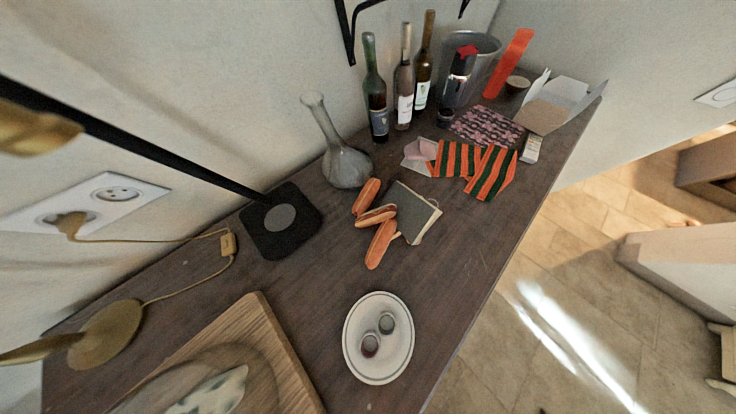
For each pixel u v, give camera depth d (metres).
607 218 1.408
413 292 0.348
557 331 1.032
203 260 0.379
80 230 0.277
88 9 0.179
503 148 0.549
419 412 0.268
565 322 1.055
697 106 0.590
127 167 0.274
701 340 1.012
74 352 0.286
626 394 0.899
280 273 0.366
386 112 0.458
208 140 0.327
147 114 0.253
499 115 0.643
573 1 0.619
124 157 0.265
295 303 0.338
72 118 0.165
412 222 0.337
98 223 0.287
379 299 0.331
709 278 0.907
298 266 0.373
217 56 0.265
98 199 0.269
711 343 1.005
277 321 0.321
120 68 0.214
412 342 0.297
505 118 0.634
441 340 0.310
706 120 0.597
